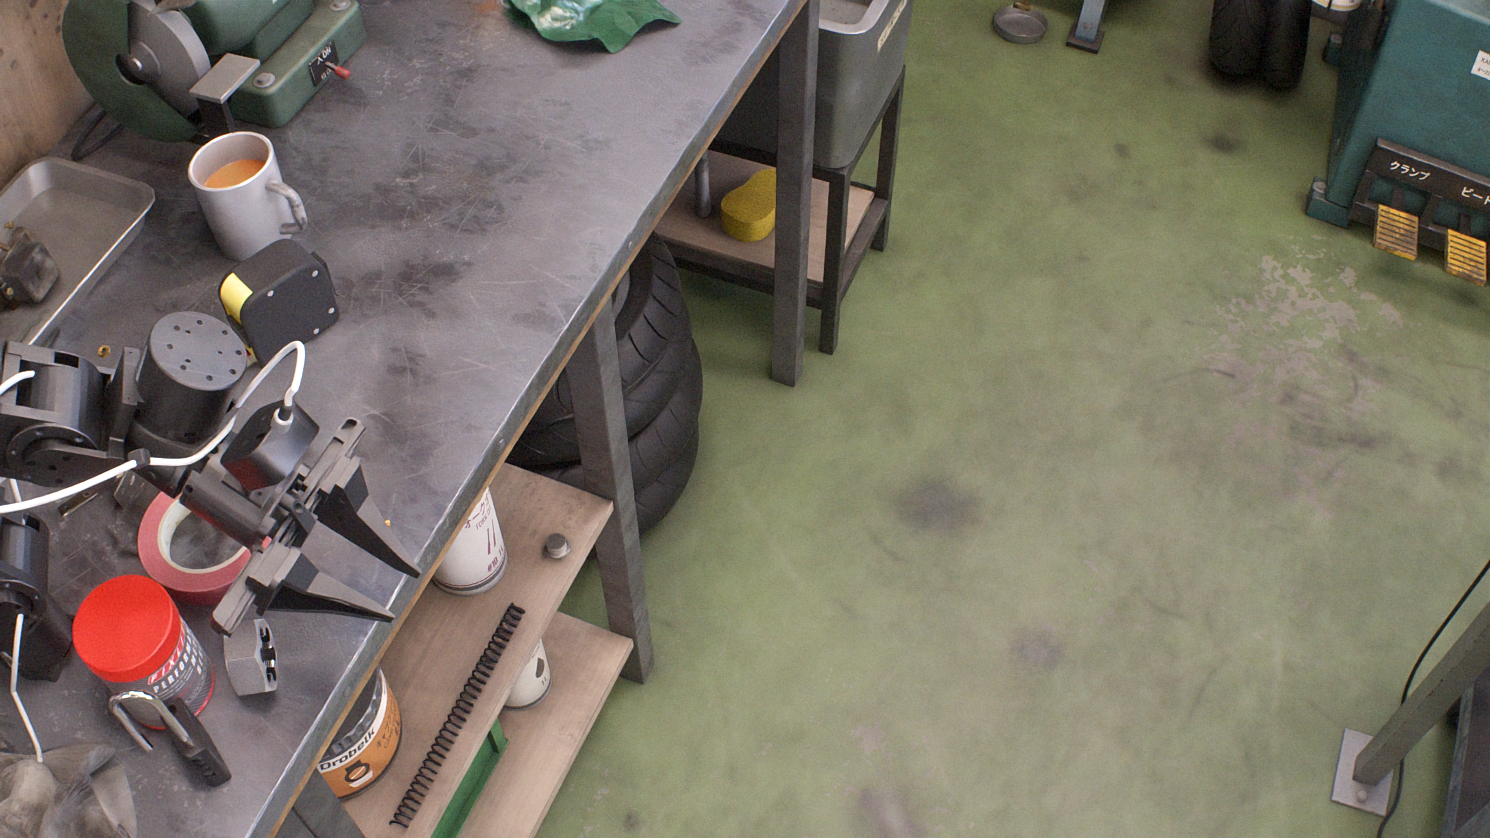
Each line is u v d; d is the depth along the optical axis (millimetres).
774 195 2183
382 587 969
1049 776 1765
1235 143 2553
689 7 1398
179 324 753
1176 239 2383
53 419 724
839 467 2078
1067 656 1875
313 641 941
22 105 1227
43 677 912
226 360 758
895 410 2145
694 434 2017
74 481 753
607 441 1402
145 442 761
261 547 799
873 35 1744
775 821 1733
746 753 1792
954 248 2364
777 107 1840
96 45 1133
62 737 888
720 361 2207
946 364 2202
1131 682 1848
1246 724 1802
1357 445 2097
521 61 1343
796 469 2076
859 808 1742
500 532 1407
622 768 1779
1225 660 1865
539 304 1137
